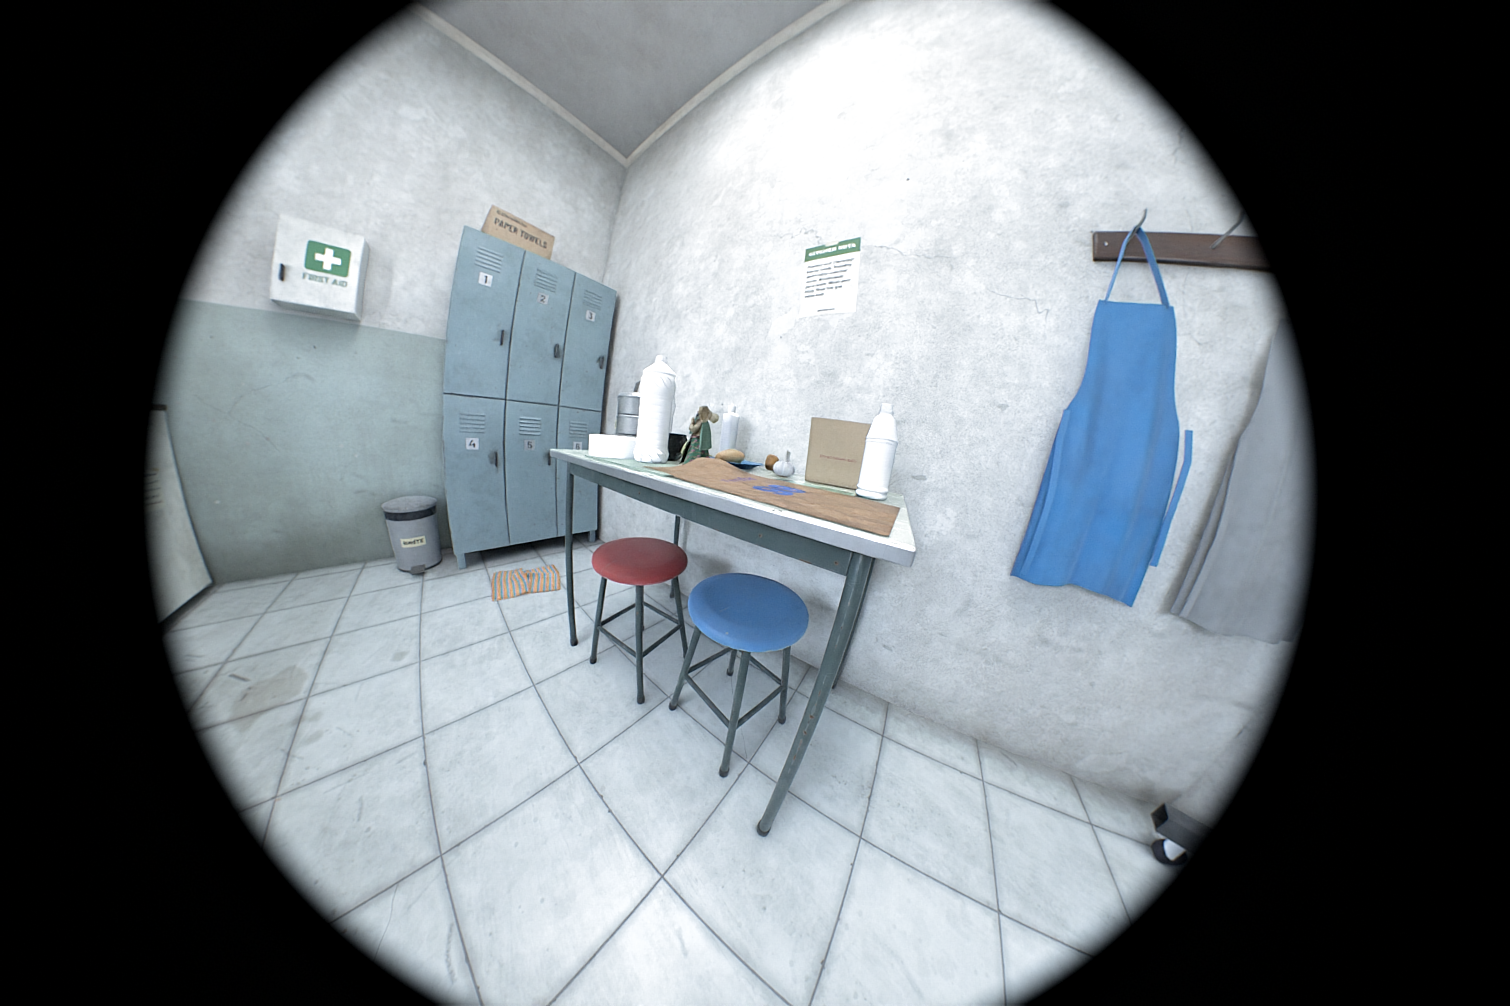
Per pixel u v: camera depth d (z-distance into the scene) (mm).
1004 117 351
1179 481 269
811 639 938
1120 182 251
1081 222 333
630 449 620
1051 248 393
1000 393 538
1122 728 340
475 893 199
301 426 632
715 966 183
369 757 305
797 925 238
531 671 709
